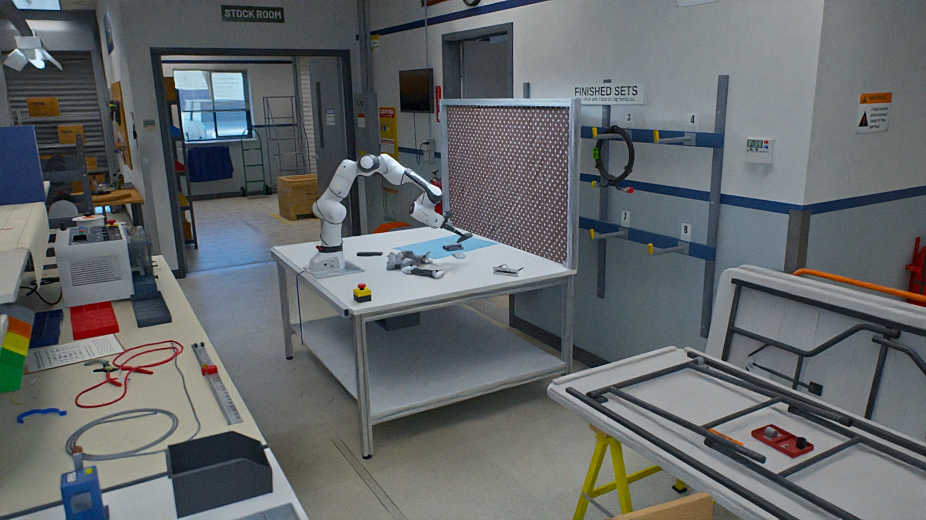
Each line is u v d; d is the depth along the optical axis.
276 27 6.551
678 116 3.366
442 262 3.862
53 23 9.690
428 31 5.556
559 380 2.588
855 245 3.109
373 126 6.742
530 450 3.307
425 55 5.662
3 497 1.463
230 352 4.654
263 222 9.392
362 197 7.364
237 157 11.681
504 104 3.992
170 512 1.398
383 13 6.284
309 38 6.731
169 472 1.371
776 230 2.971
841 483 1.910
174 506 1.418
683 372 2.673
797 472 1.968
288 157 12.127
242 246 7.923
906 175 3.209
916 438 2.290
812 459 1.971
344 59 6.984
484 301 5.644
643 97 3.509
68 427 1.769
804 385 2.620
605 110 3.782
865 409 2.439
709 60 3.156
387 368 3.746
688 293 3.472
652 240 3.569
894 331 2.328
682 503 1.554
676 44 3.313
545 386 4.016
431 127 5.750
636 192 3.700
